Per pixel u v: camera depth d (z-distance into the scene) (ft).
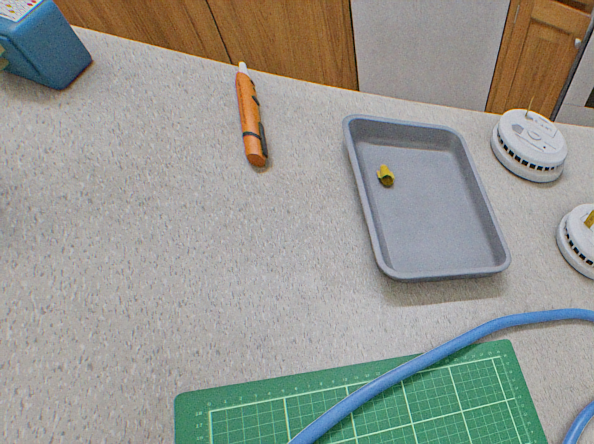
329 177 1.272
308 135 1.318
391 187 1.334
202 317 0.940
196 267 0.988
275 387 0.918
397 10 4.092
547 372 1.238
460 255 1.309
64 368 0.812
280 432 0.880
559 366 1.267
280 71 4.223
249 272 1.031
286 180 1.205
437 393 1.061
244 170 1.166
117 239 0.955
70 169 0.993
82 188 0.982
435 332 1.155
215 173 1.127
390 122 1.370
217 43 3.899
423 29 4.306
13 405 0.766
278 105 1.327
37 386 0.788
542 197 1.638
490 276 1.333
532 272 1.415
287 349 0.977
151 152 1.086
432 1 4.119
